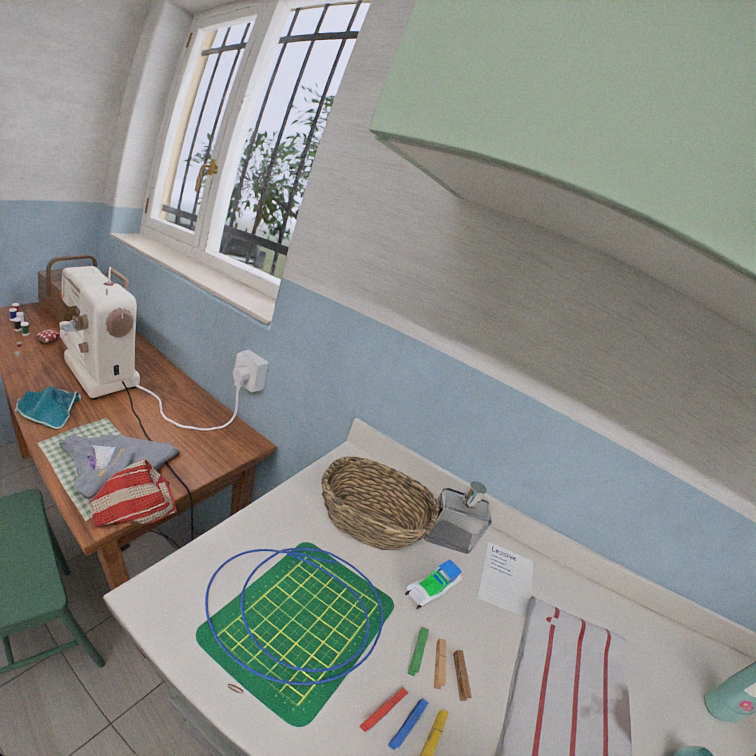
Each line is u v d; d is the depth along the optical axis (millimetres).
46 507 1106
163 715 693
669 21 163
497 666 406
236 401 917
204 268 1137
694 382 467
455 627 458
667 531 526
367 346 756
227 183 1093
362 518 506
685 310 454
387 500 635
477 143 278
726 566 468
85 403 792
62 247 1185
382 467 634
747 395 420
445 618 470
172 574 396
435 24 257
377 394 771
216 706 271
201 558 437
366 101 624
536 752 284
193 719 394
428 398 716
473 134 277
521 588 555
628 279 492
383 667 376
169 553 1222
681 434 492
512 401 636
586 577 609
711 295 336
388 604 468
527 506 662
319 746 265
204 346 1031
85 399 805
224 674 307
